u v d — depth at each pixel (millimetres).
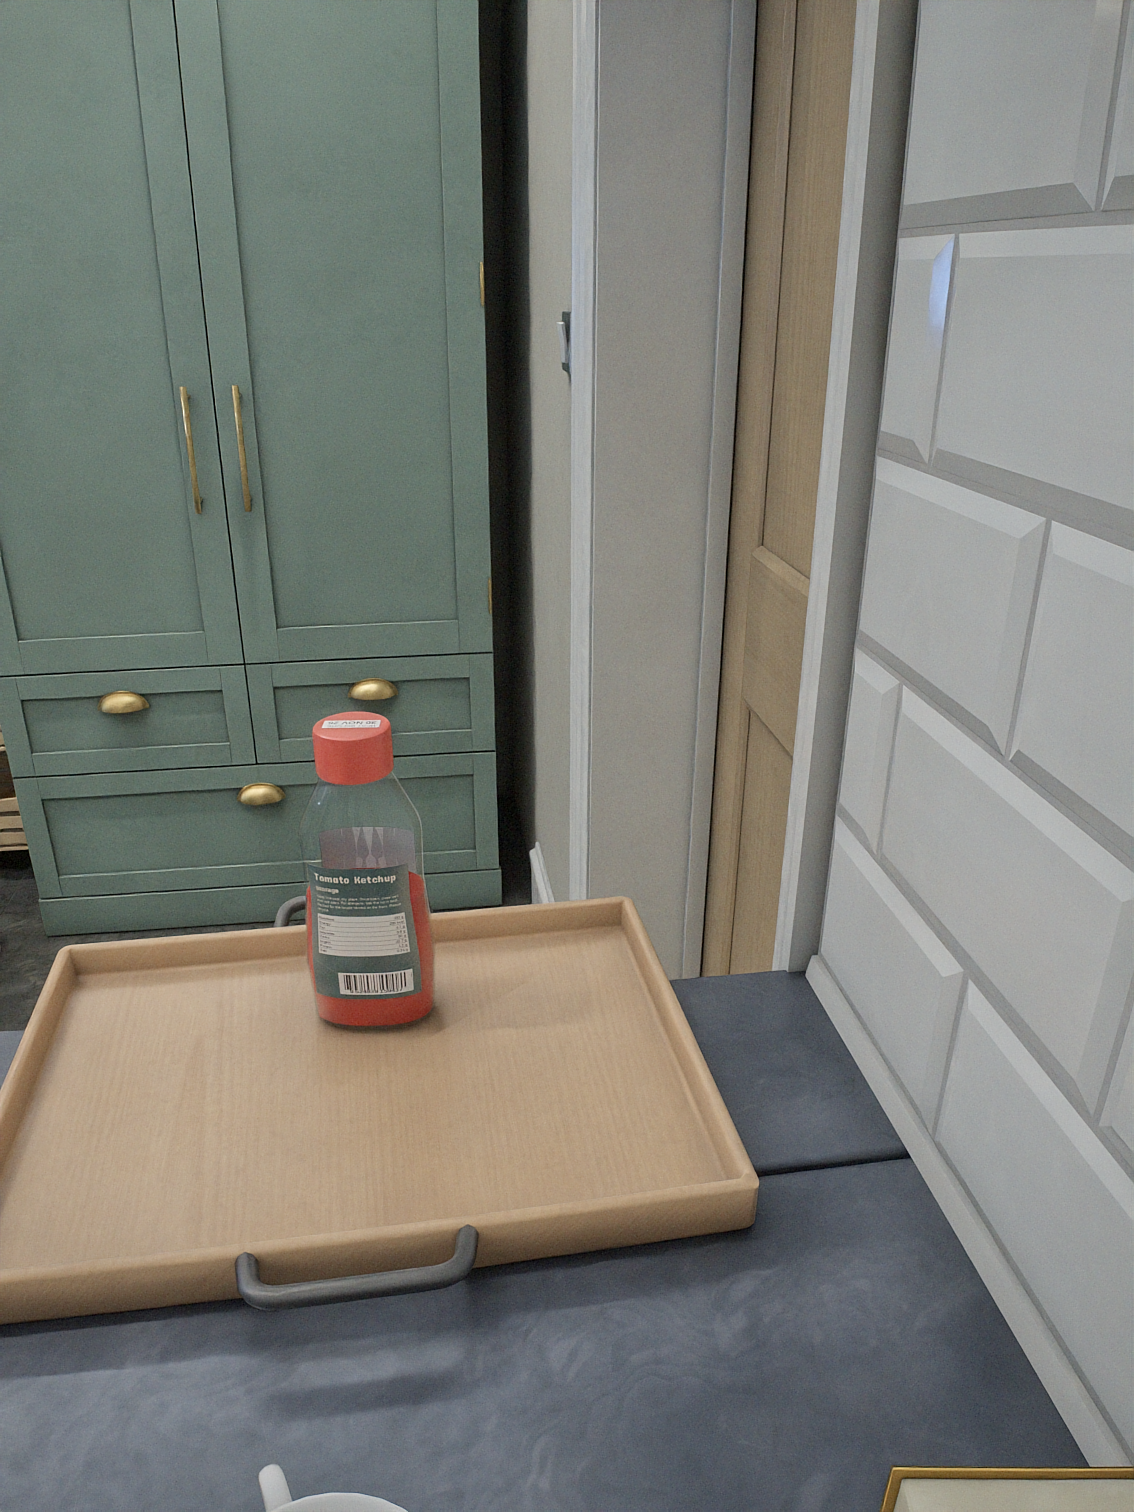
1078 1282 413
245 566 2095
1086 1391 415
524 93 1936
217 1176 535
